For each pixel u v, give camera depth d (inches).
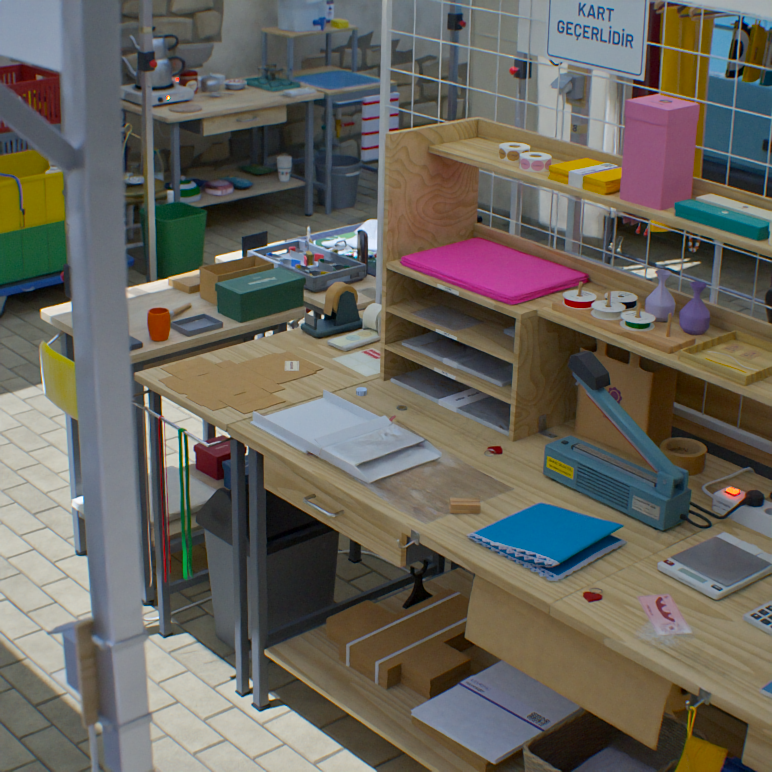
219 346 162.70
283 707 145.26
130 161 293.85
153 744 138.98
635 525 118.30
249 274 163.59
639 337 121.88
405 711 133.29
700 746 99.45
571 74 175.77
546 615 111.20
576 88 174.84
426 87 338.96
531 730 127.45
